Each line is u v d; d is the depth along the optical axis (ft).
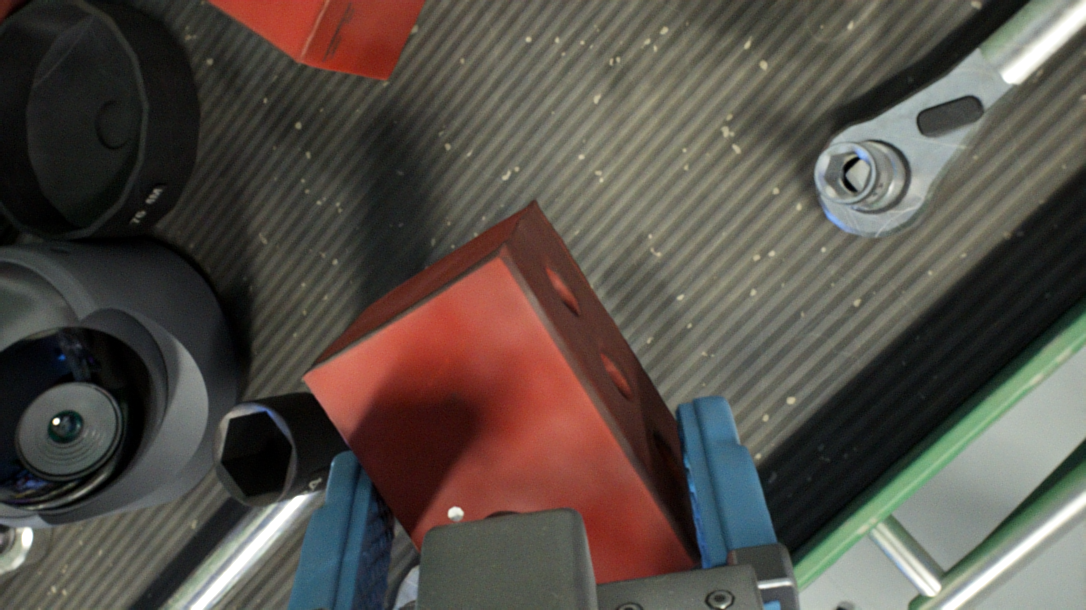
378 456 0.885
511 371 0.856
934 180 1.165
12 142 1.625
